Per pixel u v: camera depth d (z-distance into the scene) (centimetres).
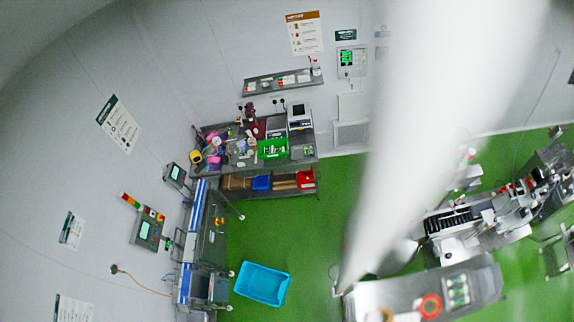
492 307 138.7
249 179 281.7
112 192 127.5
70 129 95.7
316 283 215.0
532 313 104.4
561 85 170.6
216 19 167.0
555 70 155.5
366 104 246.2
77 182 98.4
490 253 76.2
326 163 309.6
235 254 251.8
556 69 153.4
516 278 144.3
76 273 81.1
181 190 217.5
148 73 177.5
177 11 156.2
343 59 195.2
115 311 99.0
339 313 189.8
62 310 60.3
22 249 49.9
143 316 122.1
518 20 127.8
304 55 199.1
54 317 52.6
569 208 148.5
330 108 251.9
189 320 153.1
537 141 237.5
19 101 57.0
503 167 235.9
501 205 143.0
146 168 168.7
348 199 269.6
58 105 85.8
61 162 87.6
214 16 164.6
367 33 178.2
